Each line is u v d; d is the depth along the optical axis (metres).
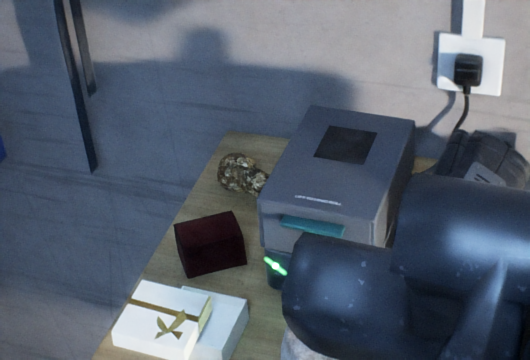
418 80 1.215
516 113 1.196
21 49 1.407
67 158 1.524
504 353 0.171
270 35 1.246
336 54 1.231
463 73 1.143
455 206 0.182
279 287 1.079
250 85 1.310
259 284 1.106
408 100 1.239
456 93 1.208
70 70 1.324
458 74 1.147
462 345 0.173
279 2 1.209
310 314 0.254
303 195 1.004
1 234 1.712
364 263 0.251
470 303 0.175
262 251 1.152
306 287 0.254
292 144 1.080
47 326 1.852
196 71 1.325
